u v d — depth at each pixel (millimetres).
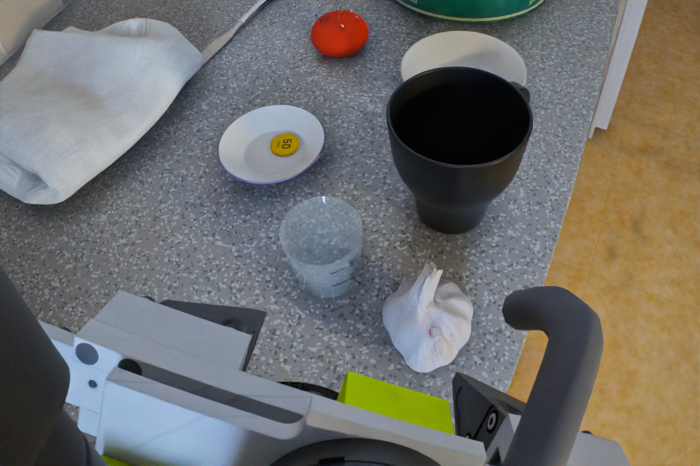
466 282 402
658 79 1809
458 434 214
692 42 1919
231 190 466
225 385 145
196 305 198
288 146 477
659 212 1502
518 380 1273
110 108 485
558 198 437
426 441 133
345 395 141
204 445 136
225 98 532
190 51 516
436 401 151
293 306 402
